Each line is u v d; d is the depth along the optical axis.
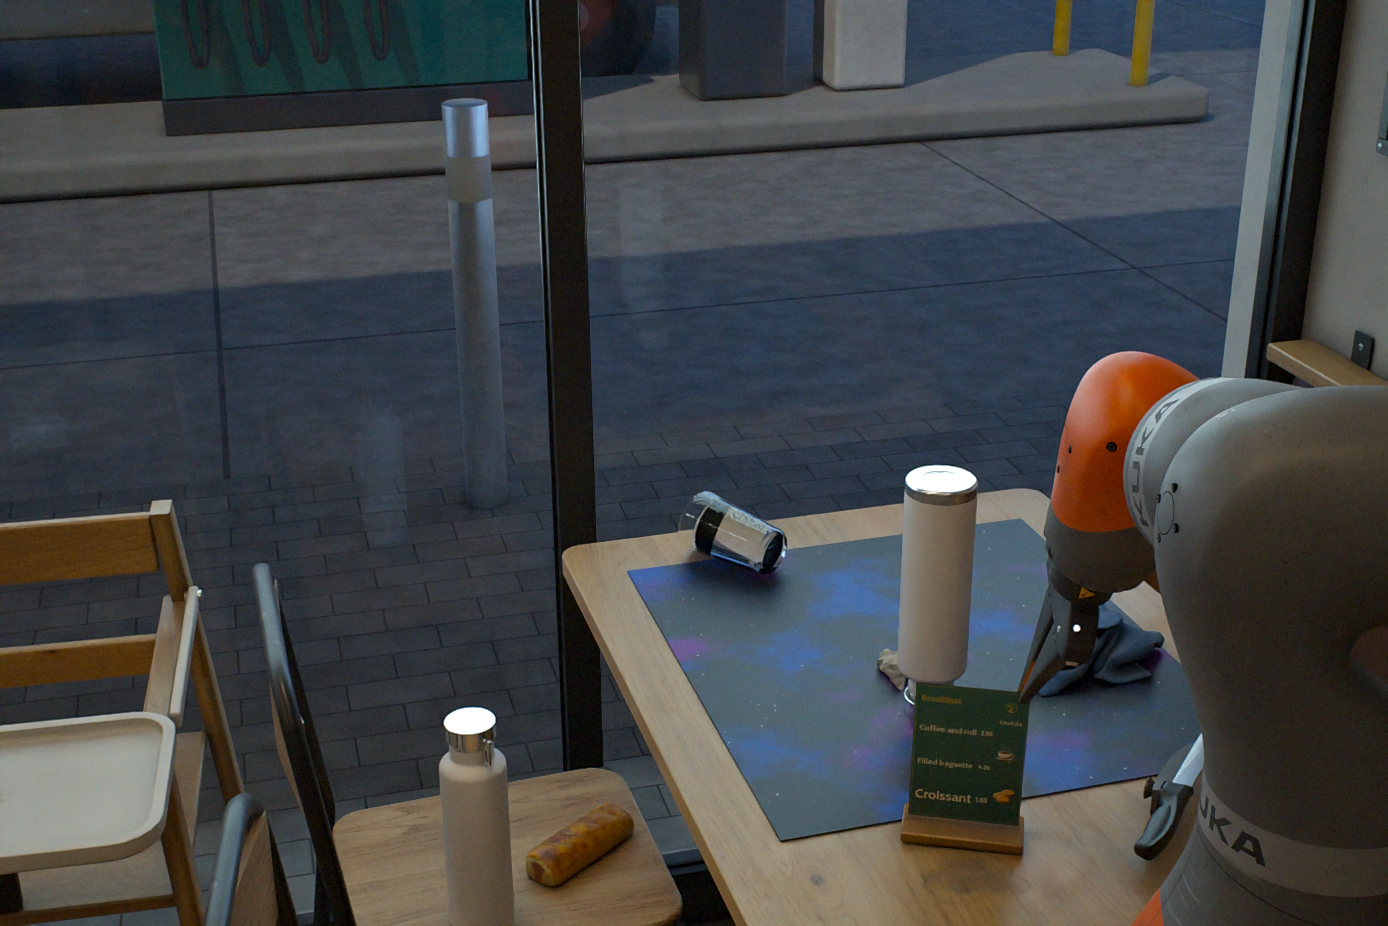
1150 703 1.927
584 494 2.425
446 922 2.044
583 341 2.339
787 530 2.344
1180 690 1.952
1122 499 1.344
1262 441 0.950
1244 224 2.748
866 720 1.898
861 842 1.698
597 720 2.568
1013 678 1.978
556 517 2.448
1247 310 2.765
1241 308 2.782
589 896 2.087
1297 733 0.986
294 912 1.724
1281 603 0.952
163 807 1.690
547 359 2.356
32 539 2.059
